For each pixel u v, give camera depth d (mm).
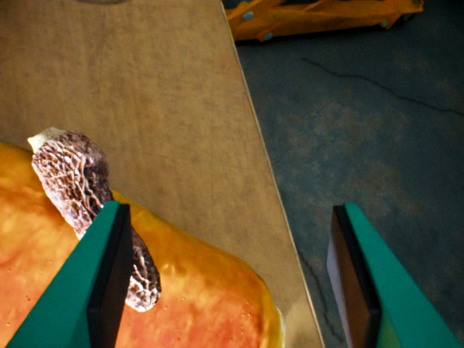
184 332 161
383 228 1370
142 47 267
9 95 229
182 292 166
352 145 1440
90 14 262
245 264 187
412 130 1560
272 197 263
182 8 288
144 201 235
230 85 281
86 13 262
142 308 151
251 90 1373
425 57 1722
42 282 151
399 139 1523
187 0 292
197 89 271
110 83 252
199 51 281
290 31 1438
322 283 1231
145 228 172
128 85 255
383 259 96
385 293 88
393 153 1491
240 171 262
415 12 1627
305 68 1483
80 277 90
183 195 244
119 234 103
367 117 1506
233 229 248
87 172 154
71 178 153
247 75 1387
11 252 150
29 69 238
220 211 249
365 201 1381
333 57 1546
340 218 110
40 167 153
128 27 269
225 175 257
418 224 1424
